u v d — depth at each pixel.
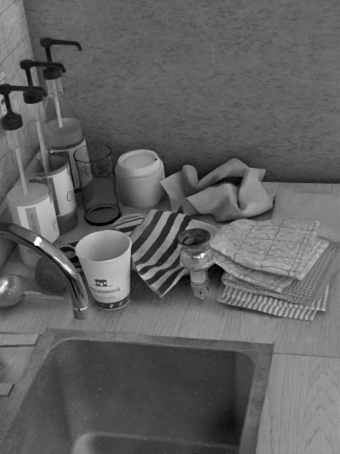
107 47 1.610
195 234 1.330
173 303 1.378
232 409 1.328
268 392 1.188
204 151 1.691
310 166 1.657
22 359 1.300
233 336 1.295
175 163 1.722
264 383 1.200
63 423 1.368
